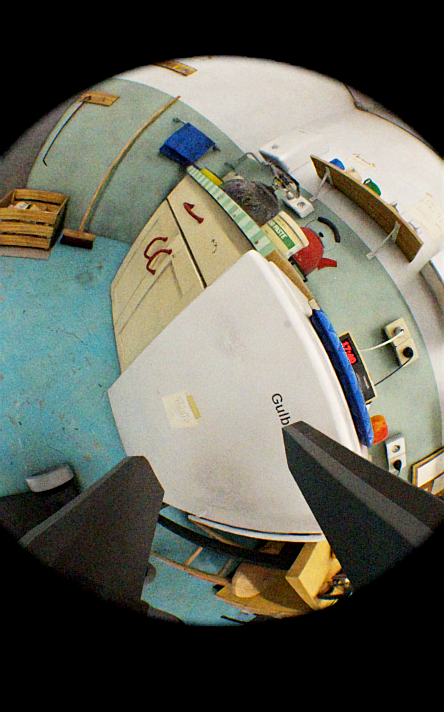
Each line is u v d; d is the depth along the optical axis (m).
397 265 0.429
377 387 0.503
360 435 0.197
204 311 0.297
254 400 0.237
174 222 0.508
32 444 0.329
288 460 0.050
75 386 0.600
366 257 0.517
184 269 0.460
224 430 0.268
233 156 0.818
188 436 0.324
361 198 0.418
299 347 0.201
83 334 0.731
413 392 0.392
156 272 0.554
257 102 0.338
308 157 0.541
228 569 0.427
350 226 0.539
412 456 0.327
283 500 0.193
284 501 0.192
